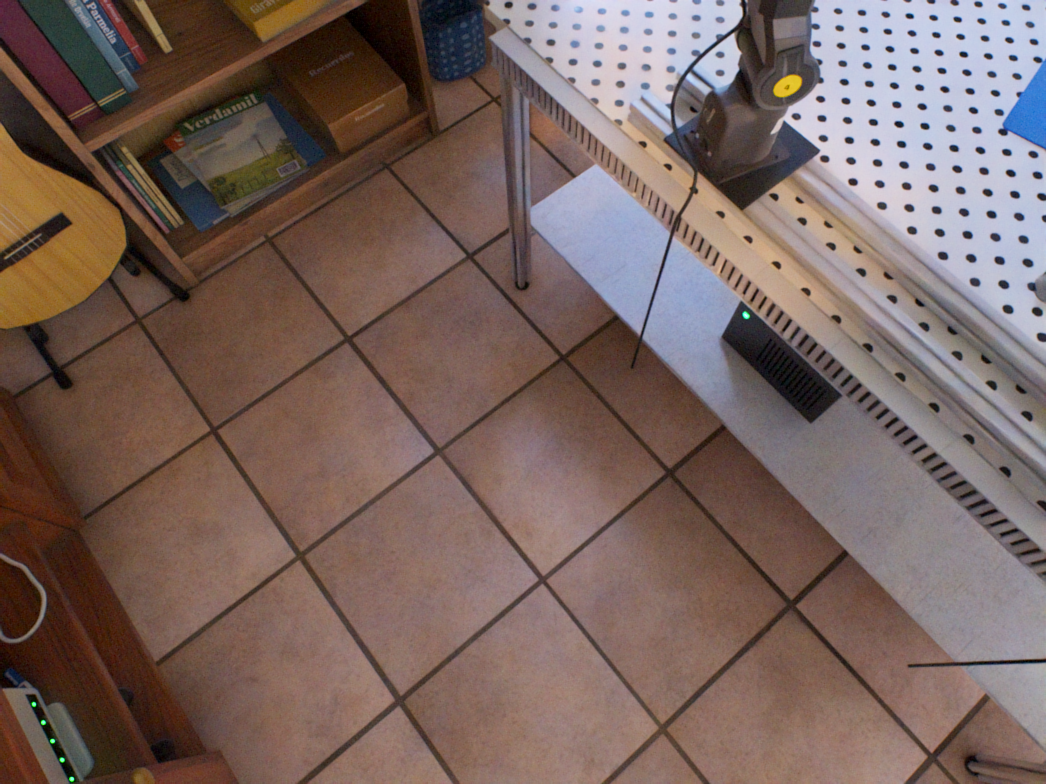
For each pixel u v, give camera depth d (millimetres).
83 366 1518
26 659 1074
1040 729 1044
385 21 1550
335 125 1537
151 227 1397
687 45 907
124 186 1476
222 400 1488
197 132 1604
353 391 1496
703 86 841
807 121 860
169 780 968
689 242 836
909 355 715
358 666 1290
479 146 1743
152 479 1423
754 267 785
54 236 1340
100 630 1220
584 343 1541
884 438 1216
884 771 1226
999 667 1076
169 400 1488
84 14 1095
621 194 1410
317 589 1342
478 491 1414
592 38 912
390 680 1281
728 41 910
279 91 1692
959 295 739
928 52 903
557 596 1339
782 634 1311
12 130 1417
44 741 979
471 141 1749
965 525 1159
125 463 1436
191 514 1396
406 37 1512
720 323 1300
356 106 1546
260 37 1268
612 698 1270
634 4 935
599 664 1291
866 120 861
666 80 885
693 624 1318
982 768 1171
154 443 1452
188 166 1574
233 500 1407
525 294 1585
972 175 829
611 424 1468
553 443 1452
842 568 1356
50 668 1069
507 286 1592
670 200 819
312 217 1663
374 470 1430
